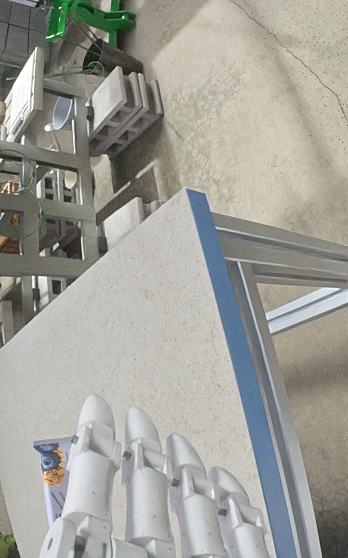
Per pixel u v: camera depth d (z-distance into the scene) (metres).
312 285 0.495
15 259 1.167
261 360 0.316
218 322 0.283
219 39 1.281
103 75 1.466
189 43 1.409
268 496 0.243
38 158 1.322
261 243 0.395
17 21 2.575
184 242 0.314
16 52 2.439
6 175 3.175
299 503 0.274
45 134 2.512
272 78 1.103
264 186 1.129
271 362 0.315
